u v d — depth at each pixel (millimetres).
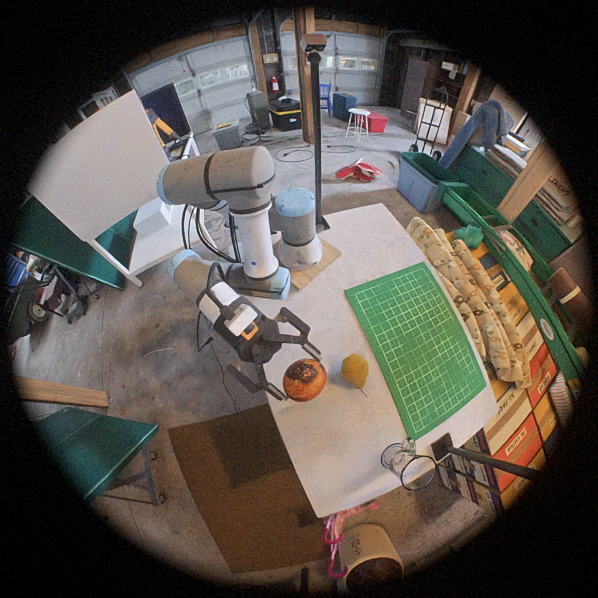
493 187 1101
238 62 2290
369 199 1883
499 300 623
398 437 391
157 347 1375
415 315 516
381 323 516
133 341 1407
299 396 292
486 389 399
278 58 2435
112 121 476
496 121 732
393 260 598
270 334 315
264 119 2853
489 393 391
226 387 1234
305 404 450
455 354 456
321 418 433
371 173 1926
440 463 828
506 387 549
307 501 869
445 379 433
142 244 1574
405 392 435
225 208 343
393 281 564
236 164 202
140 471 923
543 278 671
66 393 768
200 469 974
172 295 1564
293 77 2961
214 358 1322
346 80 3217
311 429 423
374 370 470
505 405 516
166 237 1560
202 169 209
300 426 428
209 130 3574
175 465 979
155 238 1579
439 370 446
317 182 506
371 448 388
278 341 323
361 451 388
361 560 451
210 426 1115
